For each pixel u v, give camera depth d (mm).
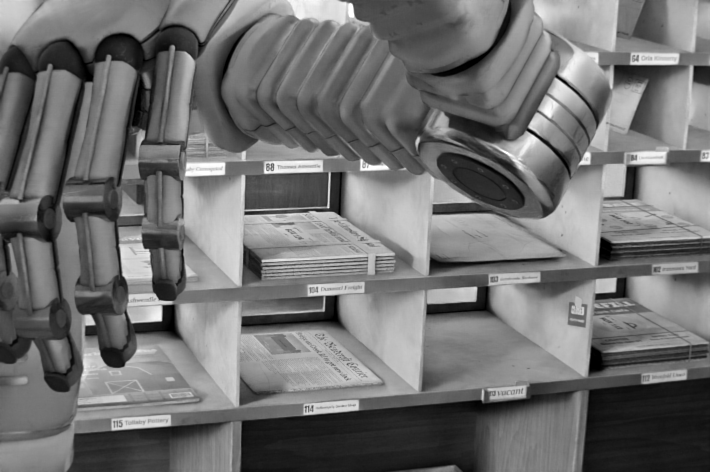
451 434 2922
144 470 2722
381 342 2574
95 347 2572
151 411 2293
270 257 2329
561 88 870
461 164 885
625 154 2449
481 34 797
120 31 579
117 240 563
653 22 2563
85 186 555
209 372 2466
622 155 2453
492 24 799
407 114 924
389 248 2523
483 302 2886
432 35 800
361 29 979
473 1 795
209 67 1034
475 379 2502
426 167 951
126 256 2390
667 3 2518
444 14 782
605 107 900
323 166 2280
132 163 2184
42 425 1136
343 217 2725
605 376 2543
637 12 2574
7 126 582
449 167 899
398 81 939
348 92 952
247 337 2645
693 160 2502
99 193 552
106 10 588
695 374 2607
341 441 2845
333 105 962
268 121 1038
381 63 956
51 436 1145
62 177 568
